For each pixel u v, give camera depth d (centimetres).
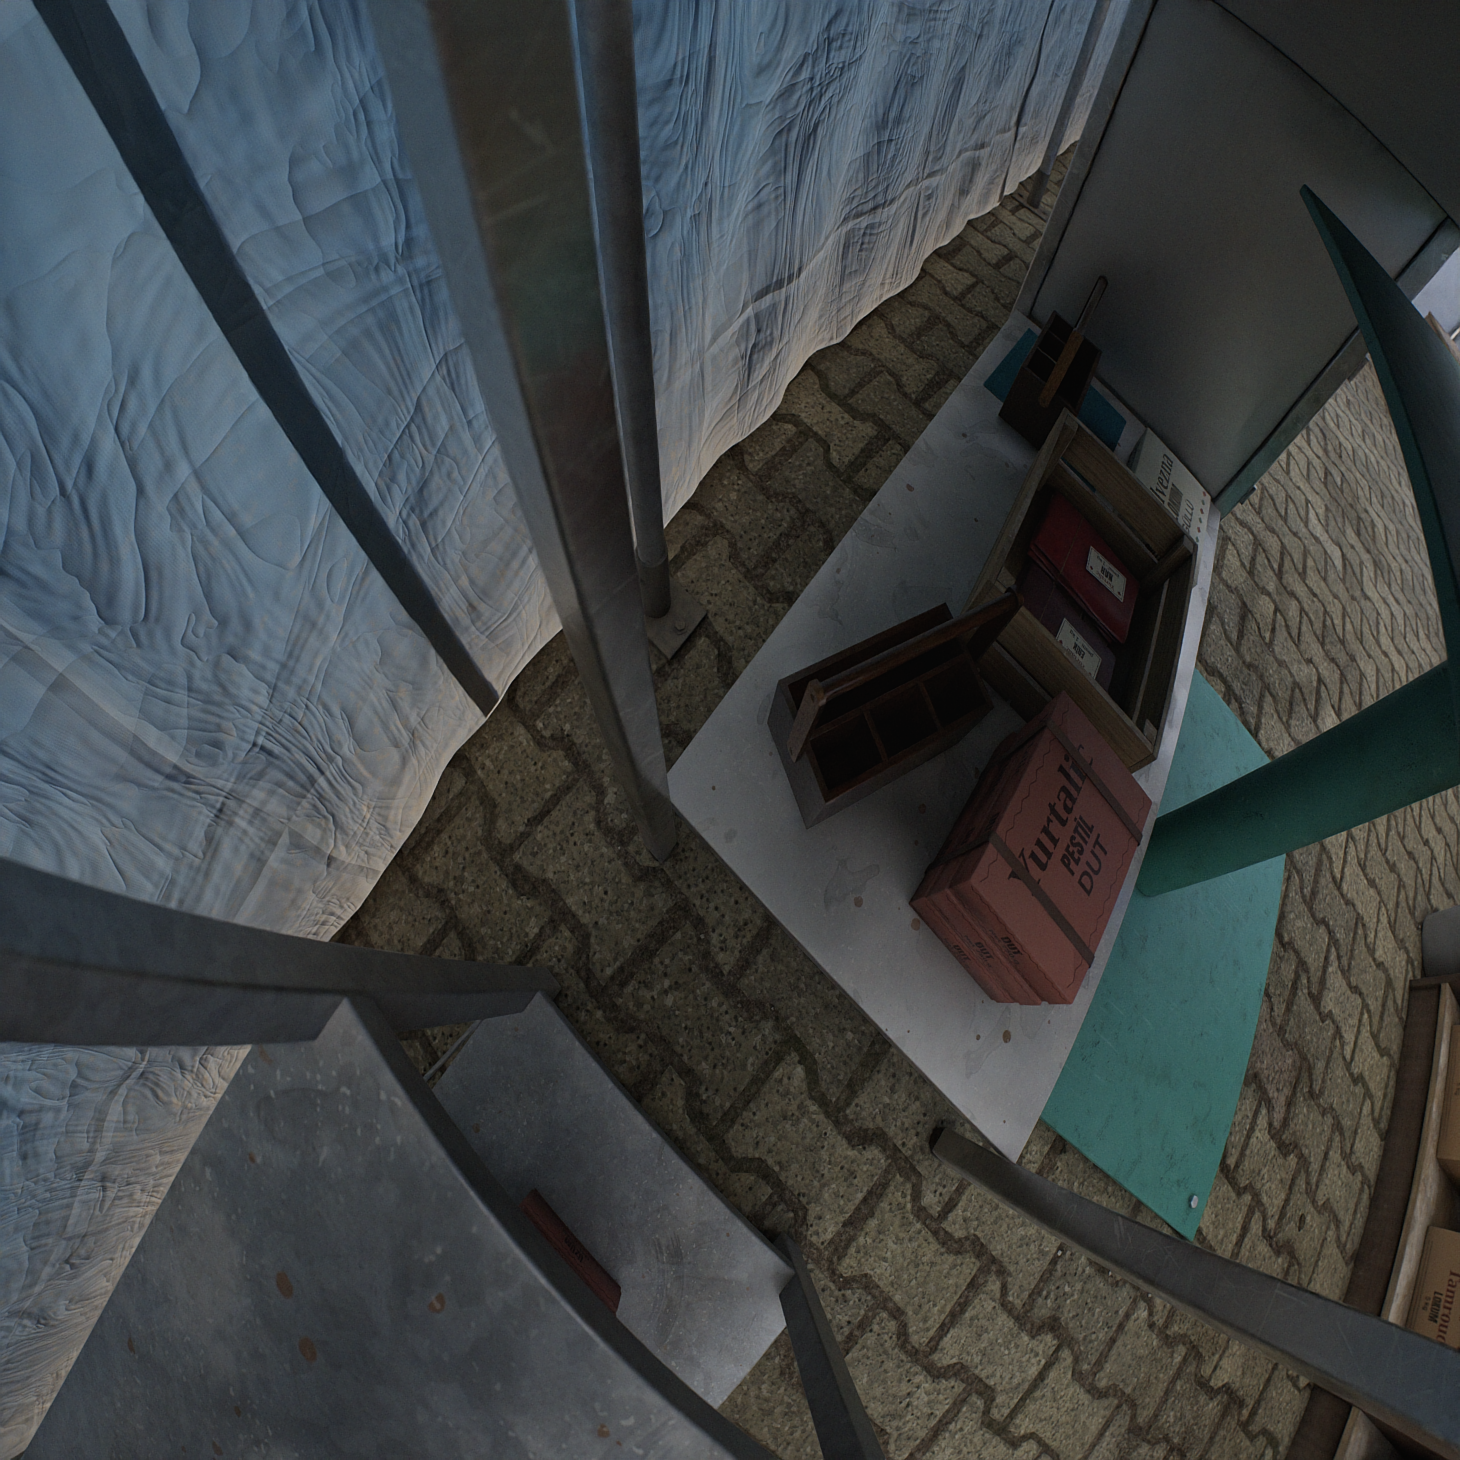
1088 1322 57.8
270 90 17.9
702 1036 72.9
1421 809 81.5
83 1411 13.9
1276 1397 45.7
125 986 11.5
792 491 98.2
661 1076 71.4
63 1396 13.8
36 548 18.3
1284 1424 43.1
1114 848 45.7
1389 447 135.4
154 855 37.3
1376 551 109.6
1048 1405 54.0
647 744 42.2
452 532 54.8
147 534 25.4
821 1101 70.6
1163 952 73.4
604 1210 55.8
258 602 37.3
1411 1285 38.3
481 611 66.1
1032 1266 61.8
